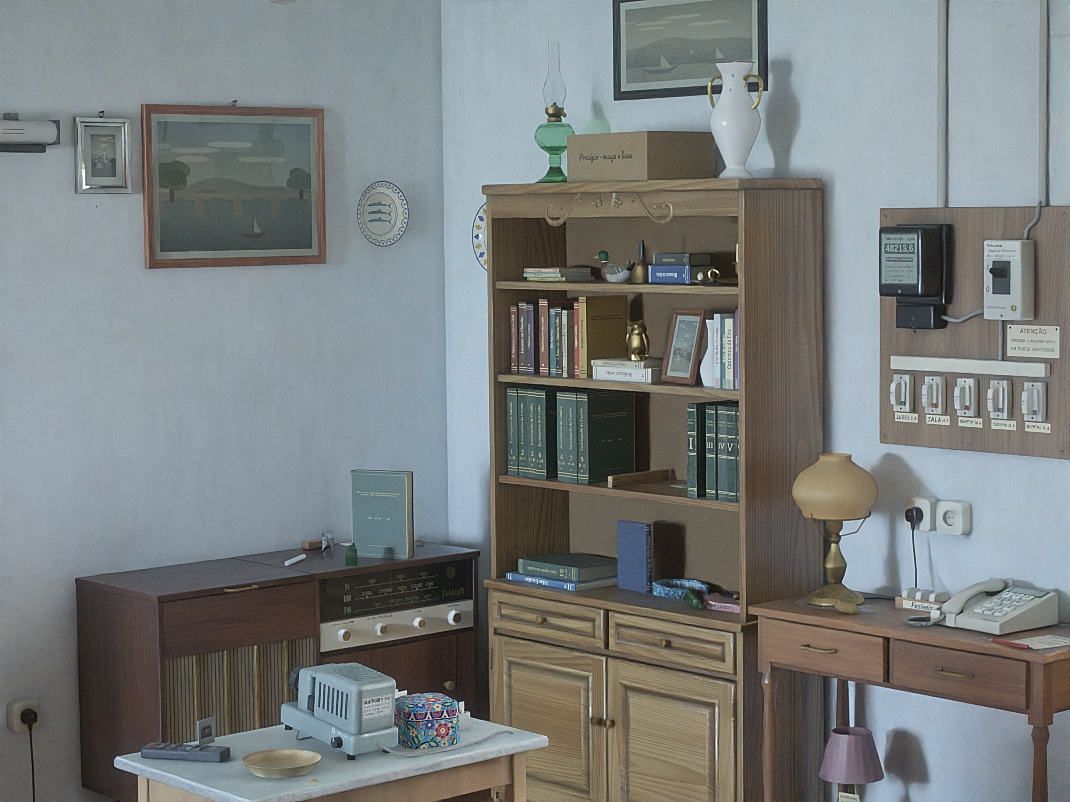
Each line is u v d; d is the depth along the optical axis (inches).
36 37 239.58
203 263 254.19
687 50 244.51
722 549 244.04
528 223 255.64
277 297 261.98
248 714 241.65
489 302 253.04
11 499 240.45
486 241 271.75
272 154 259.97
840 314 231.16
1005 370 213.94
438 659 258.41
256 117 258.24
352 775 161.79
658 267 237.93
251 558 257.26
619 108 253.55
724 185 223.87
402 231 272.53
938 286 218.06
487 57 269.94
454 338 277.84
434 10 275.23
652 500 236.27
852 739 221.65
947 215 219.00
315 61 263.82
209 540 257.47
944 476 222.44
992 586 212.89
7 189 238.24
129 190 247.32
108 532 248.58
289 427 264.07
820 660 216.36
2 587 240.29
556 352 249.23
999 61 214.45
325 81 264.93
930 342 221.52
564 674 246.47
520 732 174.58
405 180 273.61
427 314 276.97
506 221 253.44
